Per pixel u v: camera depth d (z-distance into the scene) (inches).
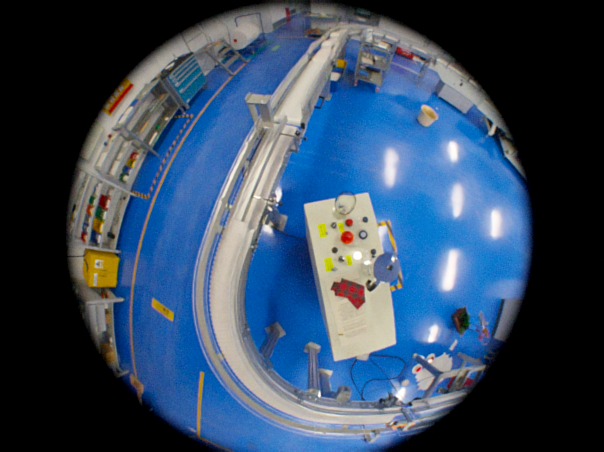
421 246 68.02
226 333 34.63
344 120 79.66
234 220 38.61
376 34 56.35
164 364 62.95
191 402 58.26
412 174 73.47
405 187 72.56
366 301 29.11
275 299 67.72
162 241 73.94
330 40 52.48
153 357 63.58
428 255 67.18
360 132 78.09
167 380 60.87
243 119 82.74
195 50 68.42
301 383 60.86
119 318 67.78
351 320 28.70
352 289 29.39
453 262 65.69
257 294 68.31
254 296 68.22
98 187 49.35
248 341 35.39
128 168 70.51
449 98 75.95
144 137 77.43
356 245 30.77
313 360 52.31
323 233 31.42
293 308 66.85
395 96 82.82
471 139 76.76
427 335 60.97
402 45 57.07
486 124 72.51
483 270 63.16
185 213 75.46
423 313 63.10
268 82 87.89
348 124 79.14
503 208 67.49
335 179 74.40
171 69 53.26
